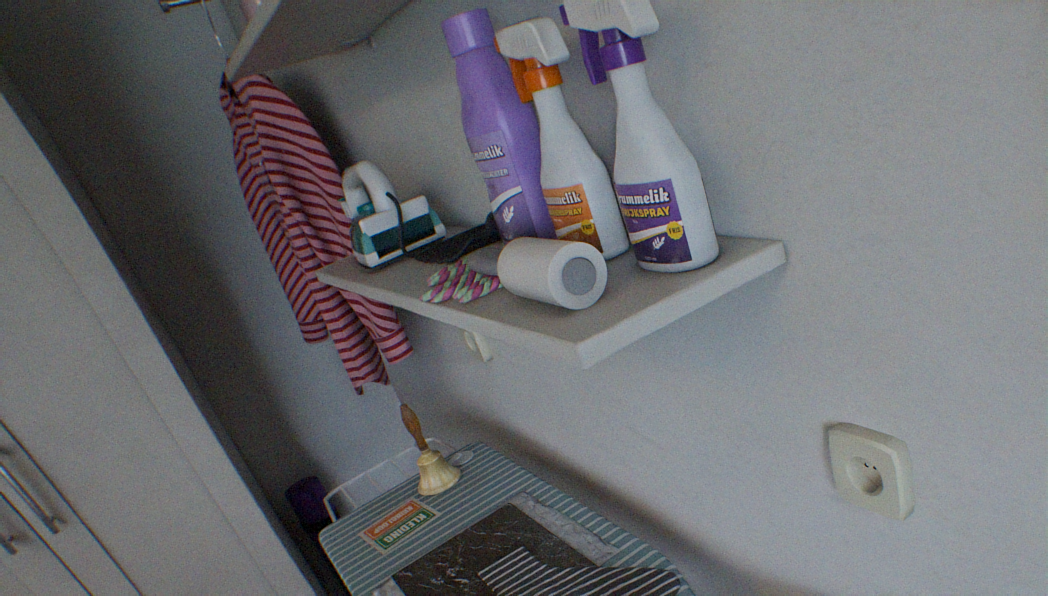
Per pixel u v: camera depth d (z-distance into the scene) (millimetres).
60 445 1230
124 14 1550
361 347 1431
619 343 518
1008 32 370
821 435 690
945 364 530
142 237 1687
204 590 1458
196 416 1367
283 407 2022
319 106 1417
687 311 549
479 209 1036
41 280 1156
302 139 1224
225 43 1689
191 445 1373
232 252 1832
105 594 1327
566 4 523
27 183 1109
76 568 1285
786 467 763
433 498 1217
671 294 539
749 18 500
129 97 1595
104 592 1325
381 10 863
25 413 1186
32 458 1208
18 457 1188
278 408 2014
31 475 1206
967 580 629
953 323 506
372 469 1418
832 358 624
